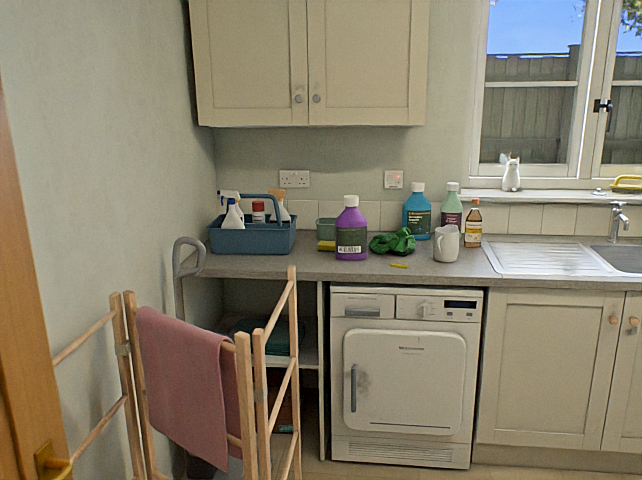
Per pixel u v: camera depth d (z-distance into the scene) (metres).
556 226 2.533
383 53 2.126
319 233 2.484
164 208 2.061
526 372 2.151
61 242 1.413
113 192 1.675
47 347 0.934
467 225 2.348
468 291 2.062
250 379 1.323
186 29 2.240
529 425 2.219
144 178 1.886
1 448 0.855
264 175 2.632
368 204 2.608
